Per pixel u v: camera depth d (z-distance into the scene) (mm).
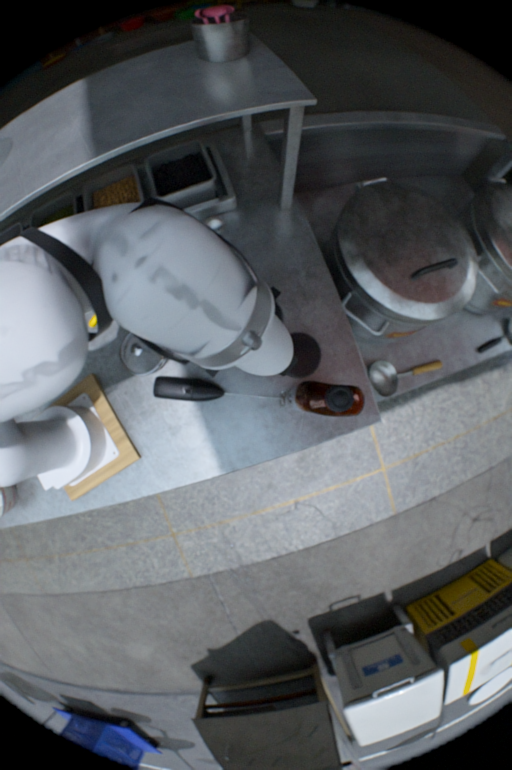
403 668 940
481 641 869
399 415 1472
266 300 240
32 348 140
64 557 1458
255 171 646
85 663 1429
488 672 811
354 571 1448
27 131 325
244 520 1461
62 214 591
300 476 1467
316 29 1591
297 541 1456
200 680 1426
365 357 1011
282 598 1446
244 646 1439
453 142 796
